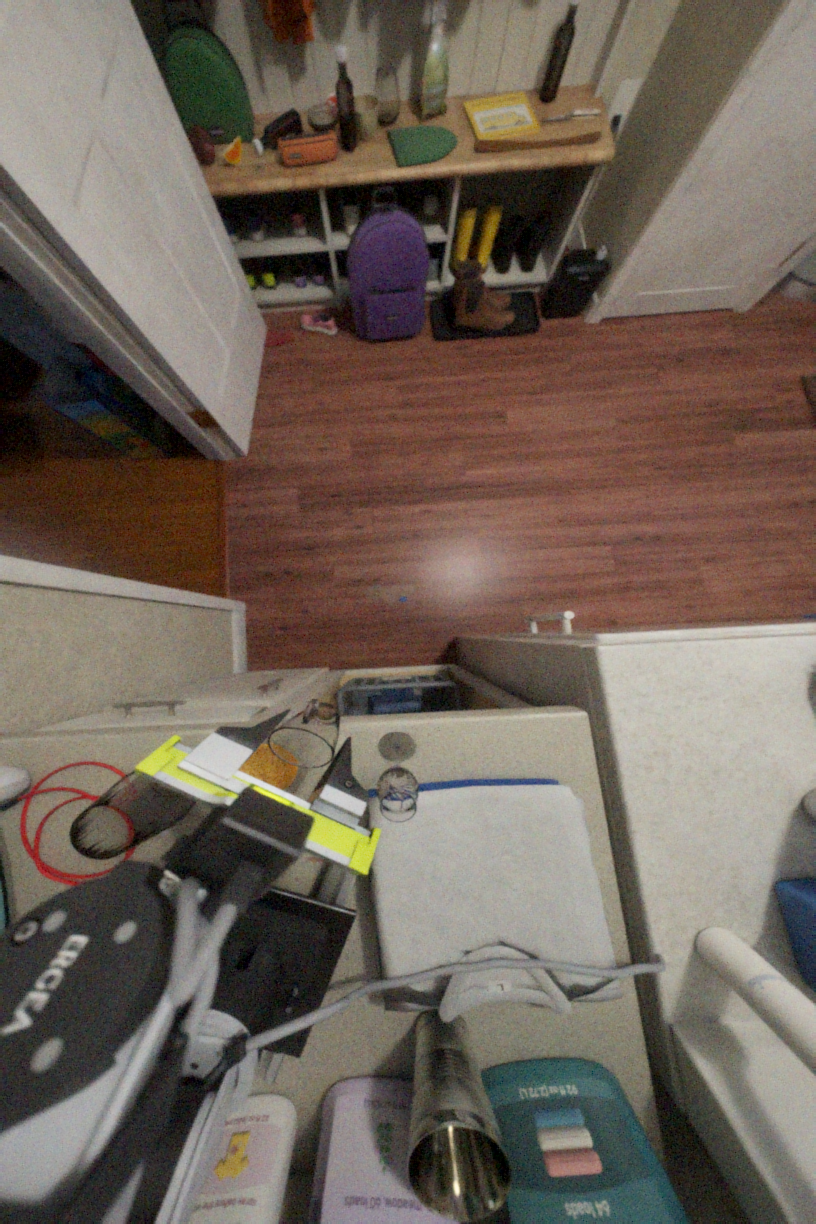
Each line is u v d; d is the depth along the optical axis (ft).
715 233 3.793
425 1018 1.096
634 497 4.430
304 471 4.625
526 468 4.531
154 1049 0.360
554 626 4.234
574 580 4.305
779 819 1.155
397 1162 0.921
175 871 0.560
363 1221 0.829
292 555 4.467
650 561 4.308
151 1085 0.359
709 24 2.851
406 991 1.046
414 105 3.529
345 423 4.704
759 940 1.108
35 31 1.835
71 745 1.282
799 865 1.134
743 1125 0.884
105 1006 0.324
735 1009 1.084
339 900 1.089
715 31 2.811
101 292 2.401
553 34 3.193
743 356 4.655
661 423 4.559
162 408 3.614
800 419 4.505
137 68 2.481
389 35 3.151
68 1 1.982
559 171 4.152
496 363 4.758
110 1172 0.294
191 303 3.275
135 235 2.583
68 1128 0.315
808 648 1.228
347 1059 1.115
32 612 1.831
